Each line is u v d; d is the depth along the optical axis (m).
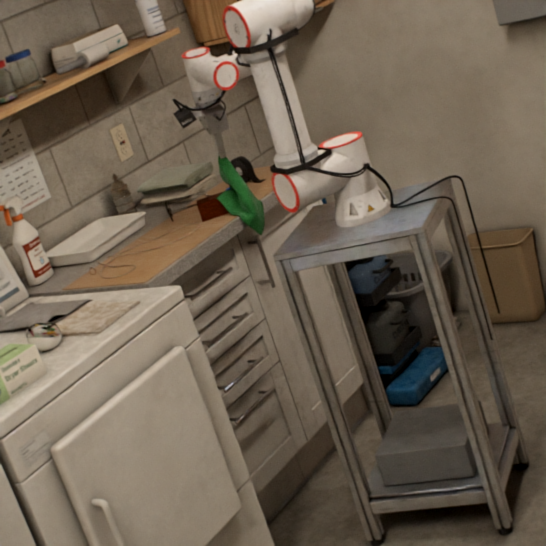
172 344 3.075
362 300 4.154
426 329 4.541
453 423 3.419
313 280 3.928
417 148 4.615
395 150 4.670
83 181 3.942
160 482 2.954
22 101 3.426
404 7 4.394
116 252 3.636
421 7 4.359
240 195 3.571
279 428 3.729
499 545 3.250
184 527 3.012
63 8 3.925
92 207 3.966
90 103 3.992
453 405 3.521
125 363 2.936
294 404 3.785
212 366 3.485
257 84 3.040
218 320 3.533
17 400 2.699
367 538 3.434
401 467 3.379
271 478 3.667
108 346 2.894
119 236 3.715
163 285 3.284
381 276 4.196
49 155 3.831
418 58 4.452
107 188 4.027
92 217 3.962
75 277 3.520
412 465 3.365
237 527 3.228
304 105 4.803
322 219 3.340
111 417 2.838
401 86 4.538
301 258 3.154
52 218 3.823
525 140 4.365
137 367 2.968
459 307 4.822
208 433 3.109
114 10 4.113
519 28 4.198
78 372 2.811
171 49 4.333
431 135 4.559
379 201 3.194
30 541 2.662
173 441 3.002
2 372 2.714
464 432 3.350
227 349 3.544
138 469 2.897
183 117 3.473
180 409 3.030
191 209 3.825
